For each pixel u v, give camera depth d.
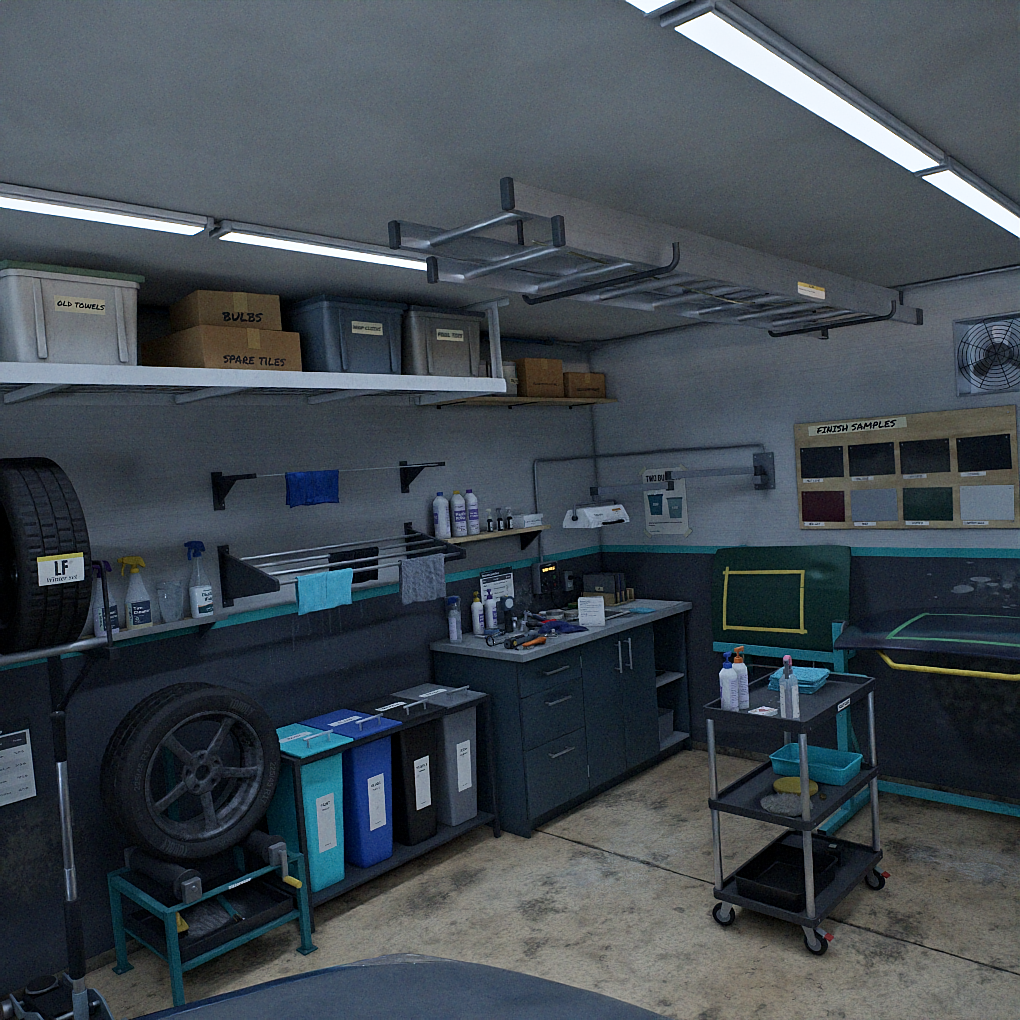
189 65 1.497
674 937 3.186
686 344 5.023
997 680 4.048
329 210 2.378
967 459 4.043
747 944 3.103
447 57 1.542
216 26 1.375
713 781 3.191
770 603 4.641
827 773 3.309
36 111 1.624
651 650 4.880
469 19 1.415
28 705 3.083
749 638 4.728
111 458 3.317
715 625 4.870
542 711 4.192
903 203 2.709
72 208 2.093
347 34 1.434
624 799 4.530
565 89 1.712
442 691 4.209
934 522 4.171
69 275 2.526
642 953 3.098
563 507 5.299
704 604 5.092
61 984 2.998
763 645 4.675
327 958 3.210
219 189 2.141
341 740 3.533
